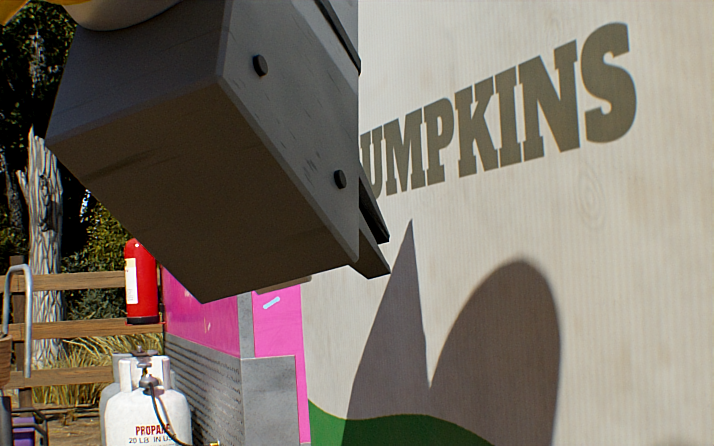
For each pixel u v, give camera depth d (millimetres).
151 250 306
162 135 266
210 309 3330
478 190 414
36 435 7188
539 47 360
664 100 288
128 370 3419
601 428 327
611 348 320
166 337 4468
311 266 312
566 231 347
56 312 10259
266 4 293
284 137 279
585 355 336
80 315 14672
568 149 343
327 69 330
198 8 272
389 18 508
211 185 282
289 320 2914
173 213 292
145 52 271
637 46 300
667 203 289
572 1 336
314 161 297
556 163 352
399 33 495
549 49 353
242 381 2857
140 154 272
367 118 544
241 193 285
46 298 10237
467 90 421
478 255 416
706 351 272
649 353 299
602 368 326
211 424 3397
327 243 303
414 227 484
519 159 378
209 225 296
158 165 275
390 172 512
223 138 267
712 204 268
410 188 487
